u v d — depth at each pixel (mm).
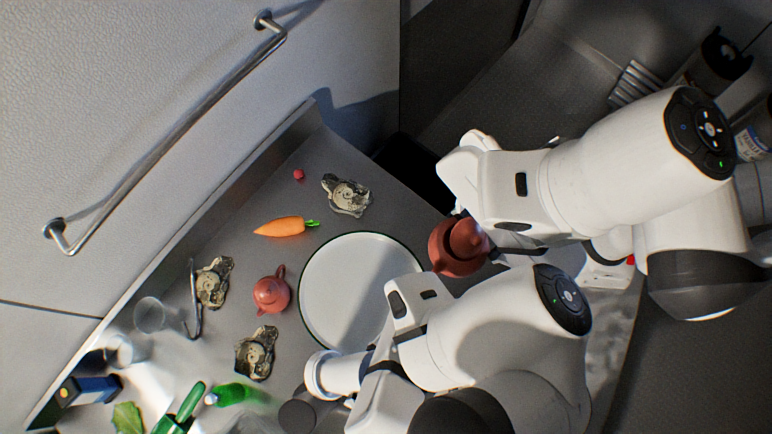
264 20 605
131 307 760
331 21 769
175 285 847
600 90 1983
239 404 758
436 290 427
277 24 600
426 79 1505
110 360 789
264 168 880
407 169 1617
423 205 888
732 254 237
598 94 1974
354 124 1187
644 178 228
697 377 1459
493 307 307
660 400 1444
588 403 294
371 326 799
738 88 1428
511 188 325
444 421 245
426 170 1498
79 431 729
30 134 394
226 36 581
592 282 922
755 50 1236
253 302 830
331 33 798
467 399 256
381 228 874
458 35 1460
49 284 557
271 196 909
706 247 248
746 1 1126
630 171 236
